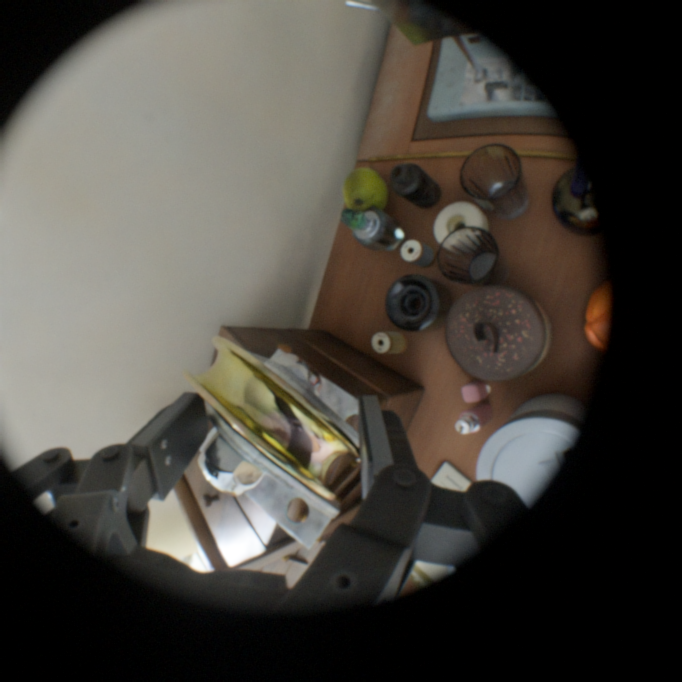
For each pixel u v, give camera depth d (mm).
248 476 102
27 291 276
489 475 180
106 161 288
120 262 326
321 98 421
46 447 322
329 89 424
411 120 394
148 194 324
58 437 330
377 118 443
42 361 301
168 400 413
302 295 512
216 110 340
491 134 308
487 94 286
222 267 406
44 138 247
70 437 340
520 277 275
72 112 255
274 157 405
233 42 324
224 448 104
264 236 432
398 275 390
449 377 321
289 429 90
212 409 119
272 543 254
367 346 415
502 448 180
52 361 308
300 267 491
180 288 378
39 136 244
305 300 520
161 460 85
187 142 332
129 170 305
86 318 320
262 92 366
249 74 348
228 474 98
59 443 332
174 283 372
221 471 99
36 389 303
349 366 344
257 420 89
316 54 393
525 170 276
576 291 233
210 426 355
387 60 435
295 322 521
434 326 321
